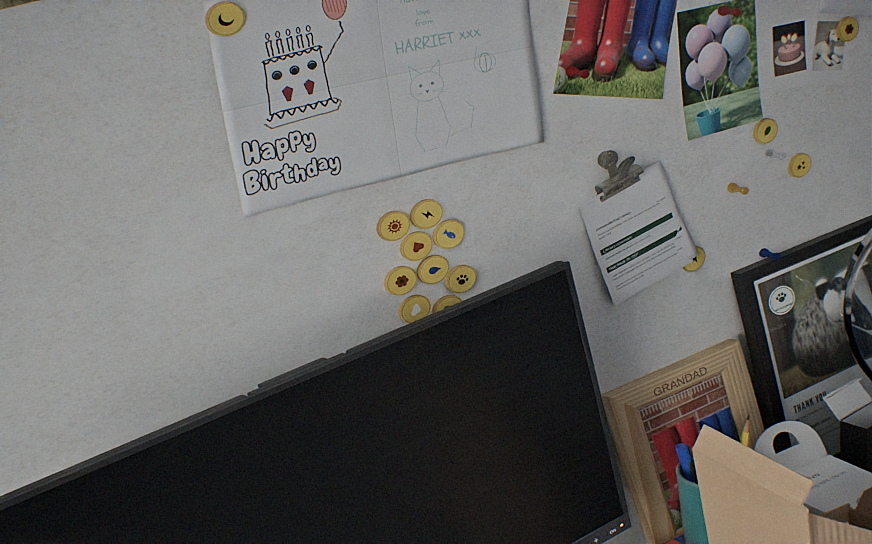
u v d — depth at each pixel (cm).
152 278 121.6
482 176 137.6
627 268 151.1
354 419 119.7
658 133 148.4
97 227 117.3
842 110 163.2
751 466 122.9
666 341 159.2
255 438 114.1
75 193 115.2
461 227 137.7
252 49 119.7
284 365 132.0
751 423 165.9
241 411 112.9
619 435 156.5
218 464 112.5
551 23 136.2
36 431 120.1
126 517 108.3
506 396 129.4
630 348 156.4
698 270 158.4
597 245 148.0
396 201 133.0
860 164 168.1
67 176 114.3
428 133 132.2
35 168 112.6
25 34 108.5
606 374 155.7
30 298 115.9
